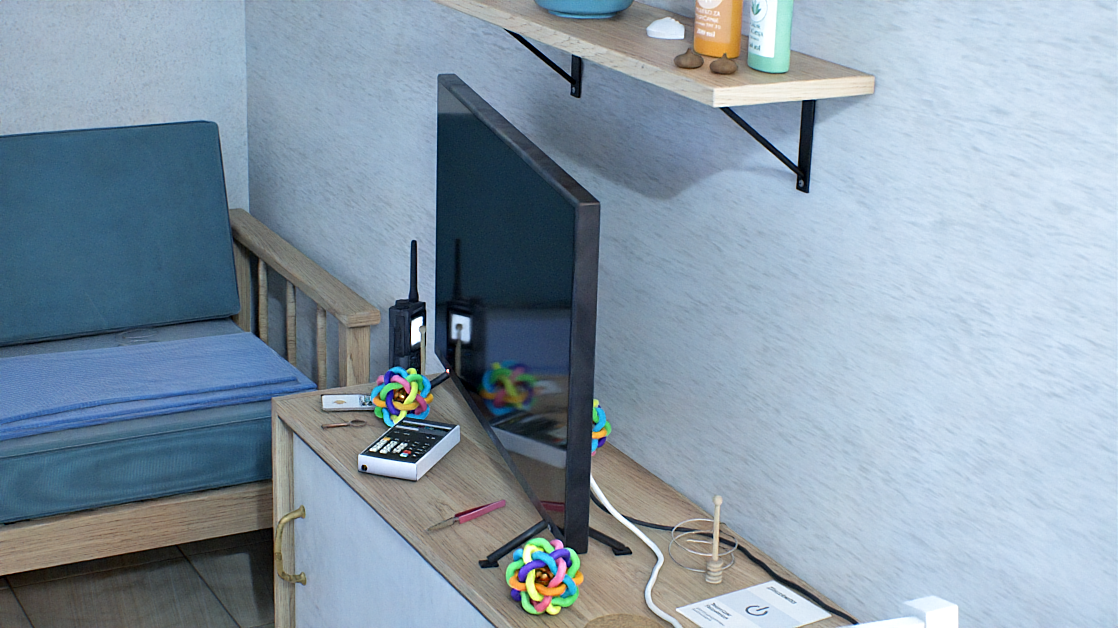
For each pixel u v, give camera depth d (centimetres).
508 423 252.4
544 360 233.3
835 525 229.5
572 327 220.9
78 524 328.1
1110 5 179.9
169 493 336.3
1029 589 199.7
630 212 264.4
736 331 244.0
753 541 246.2
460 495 257.2
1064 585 194.9
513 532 246.6
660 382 262.6
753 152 235.8
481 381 265.9
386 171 339.5
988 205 198.4
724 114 240.6
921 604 173.4
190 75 394.9
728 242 243.2
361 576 271.7
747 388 243.3
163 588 365.9
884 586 222.2
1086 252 186.5
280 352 401.5
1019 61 191.8
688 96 207.4
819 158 223.8
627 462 269.7
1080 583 192.7
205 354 358.6
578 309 220.0
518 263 242.8
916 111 207.0
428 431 271.1
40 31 378.3
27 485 323.5
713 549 233.8
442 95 279.7
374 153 343.5
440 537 244.5
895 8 208.2
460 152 270.6
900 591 219.6
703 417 253.6
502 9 245.7
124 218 374.9
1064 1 185.2
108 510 331.2
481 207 260.3
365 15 339.8
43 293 367.4
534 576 222.8
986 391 202.1
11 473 321.8
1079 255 187.4
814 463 232.0
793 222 230.0
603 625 218.9
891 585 221.0
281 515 293.9
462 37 305.5
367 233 350.9
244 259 398.5
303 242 381.4
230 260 384.4
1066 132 187.0
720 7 216.6
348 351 343.2
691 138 248.2
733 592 231.6
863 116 215.4
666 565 238.8
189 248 380.5
